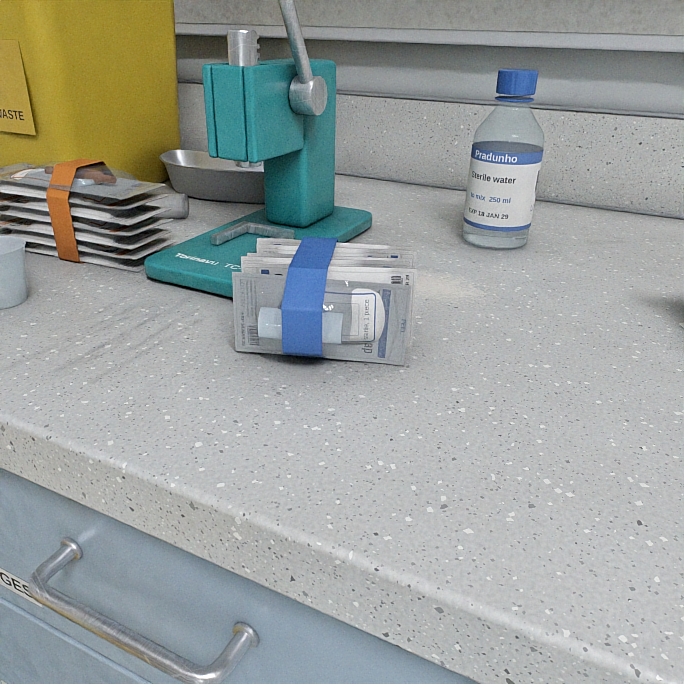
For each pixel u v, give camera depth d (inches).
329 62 19.96
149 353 14.28
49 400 12.44
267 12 28.89
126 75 25.53
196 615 13.29
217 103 17.15
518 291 18.11
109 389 12.86
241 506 9.84
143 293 17.40
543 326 16.02
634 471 10.82
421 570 8.75
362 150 30.66
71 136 23.97
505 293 17.95
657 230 23.96
